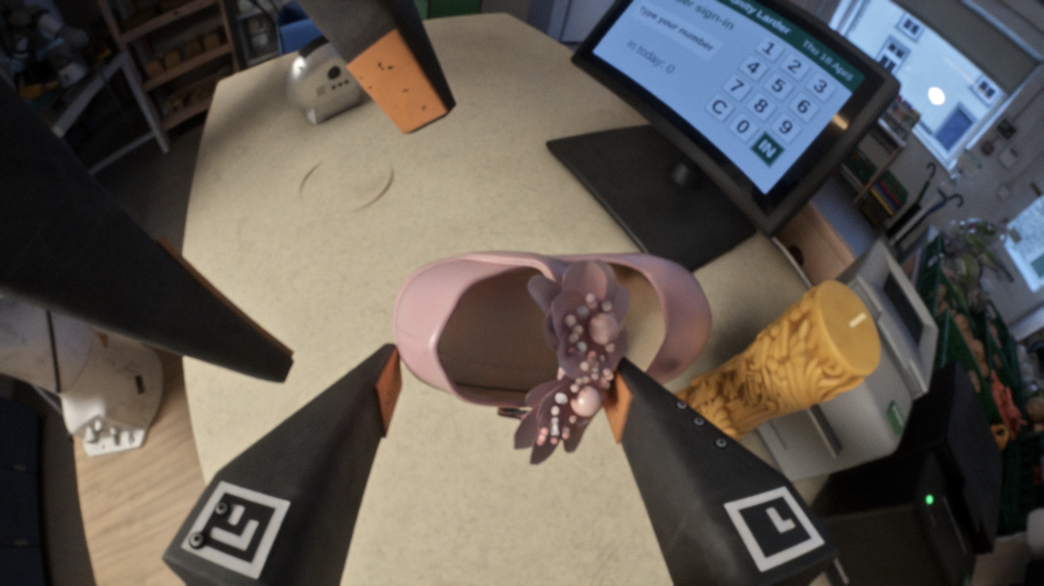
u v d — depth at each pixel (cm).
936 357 56.4
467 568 18.3
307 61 29.1
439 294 9.2
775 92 20.7
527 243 31.6
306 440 6.1
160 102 143.4
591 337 9.4
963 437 12.6
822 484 23.5
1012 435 47.4
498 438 23.1
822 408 18.6
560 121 42.5
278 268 26.5
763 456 24.6
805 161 20.4
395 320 10.9
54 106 46.3
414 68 6.9
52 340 14.7
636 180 36.9
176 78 141.6
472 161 36.1
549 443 10.0
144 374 29.6
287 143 34.7
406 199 32.2
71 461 55.0
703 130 25.6
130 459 25.9
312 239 28.5
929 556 9.7
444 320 8.3
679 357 13.6
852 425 16.5
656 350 15.4
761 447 25.0
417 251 29.5
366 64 6.8
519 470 22.2
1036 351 96.9
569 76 50.4
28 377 12.2
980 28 83.5
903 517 12.0
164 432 29.8
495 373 12.4
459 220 31.8
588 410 9.3
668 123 27.7
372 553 17.7
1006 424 50.4
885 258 21.1
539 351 13.1
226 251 26.3
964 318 75.2
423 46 6.8
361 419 7.6
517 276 12.5
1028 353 103.4
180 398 32.9
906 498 12.3
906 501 12.2
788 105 20.2
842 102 17.2
